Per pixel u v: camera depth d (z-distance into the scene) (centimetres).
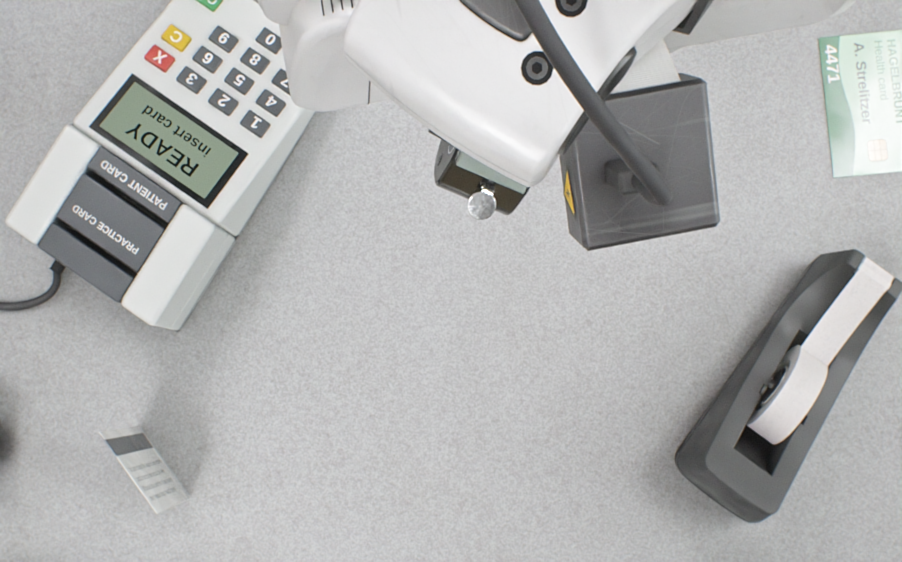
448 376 78.1
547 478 77.6
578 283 78.4
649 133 35.9
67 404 78.0
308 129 79.1
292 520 77.5
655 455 77.7
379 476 77.7
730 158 78.9
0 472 77.8
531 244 78.6
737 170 78.9
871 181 78.8
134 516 77.5
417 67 31.7
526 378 78.0
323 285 78.5
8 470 77.8
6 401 78.0
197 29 75.6
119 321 78.4
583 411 77.9
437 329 78.3
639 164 30.6
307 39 37.9
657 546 77.3
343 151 79.0
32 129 79.2
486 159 32.3
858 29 79.5
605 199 36.2
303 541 77.4
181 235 71.3
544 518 77.5
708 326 78.2
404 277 78.5
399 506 77.5
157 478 73.8
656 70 36.1
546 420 77.9
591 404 77.9
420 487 77.6
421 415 77.9
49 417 78.0
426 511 77.5
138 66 74.2
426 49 31.6
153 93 73.7
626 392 78.0
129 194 71.4
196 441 77.8
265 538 77.4
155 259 71.2
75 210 71.4
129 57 74.2
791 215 78.7
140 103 73.3
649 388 78.0
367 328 78.3
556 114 31.4
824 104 79.1
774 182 78.8
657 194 31.5
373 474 77.7
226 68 75.1
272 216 78.8
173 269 71.1
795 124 79.1
